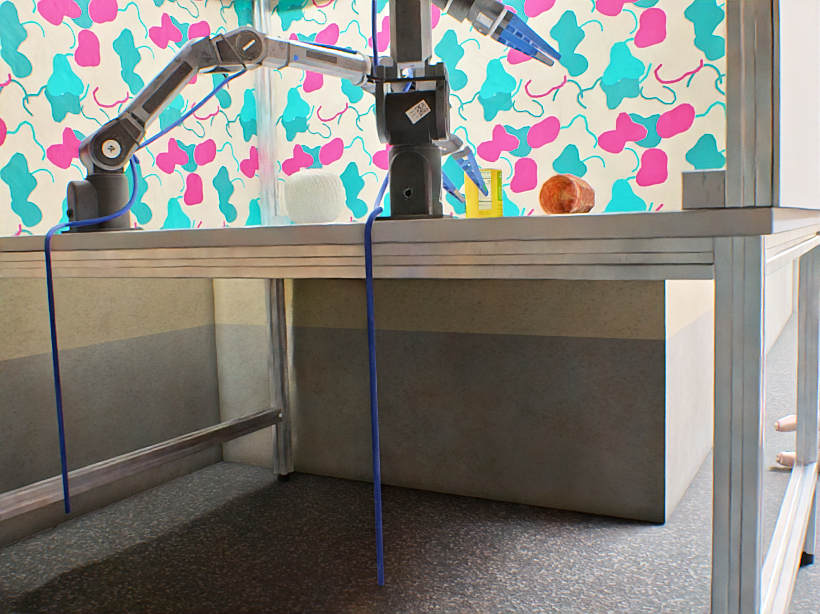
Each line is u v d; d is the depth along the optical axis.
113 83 1.880
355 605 1.593
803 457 1.684
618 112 1.852
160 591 1.680
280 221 2.318
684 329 2.126
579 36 1.878
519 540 1.896
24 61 1.678
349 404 2.368
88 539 1.982
